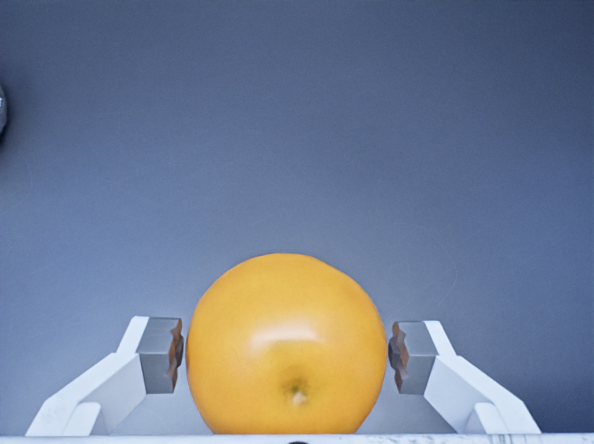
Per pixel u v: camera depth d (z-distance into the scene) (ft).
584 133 1.694
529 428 0.331
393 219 1.395
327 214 1.375
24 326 1.106
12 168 1.325
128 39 1.656
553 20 2.048
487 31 1.946
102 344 1.106
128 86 1.541
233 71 1.638
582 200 1.526
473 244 1.384
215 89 1.582
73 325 1.121
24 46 1.576
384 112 1.625
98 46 1.620
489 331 1.245
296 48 1.743
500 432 0.326
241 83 1.612
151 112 1.495
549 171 1.575
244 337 0.379
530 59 1.883
